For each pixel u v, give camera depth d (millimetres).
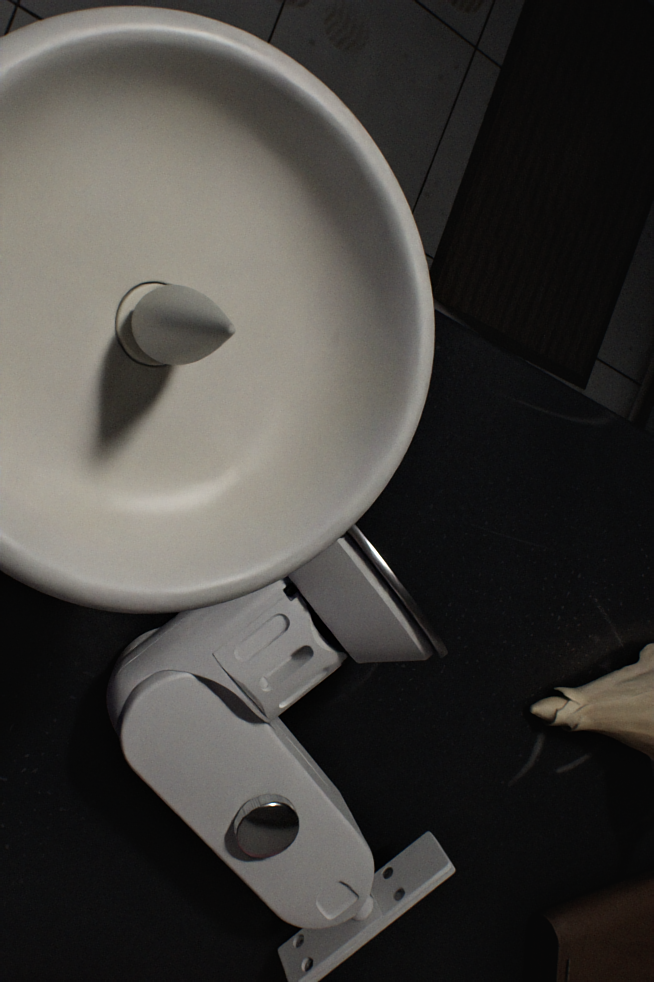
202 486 137
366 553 212
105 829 265
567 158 1405
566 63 1372
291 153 130
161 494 134
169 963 284
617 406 1555
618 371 1541
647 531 345
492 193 1355
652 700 329
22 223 119
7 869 254
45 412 125
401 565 296
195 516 135
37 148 117
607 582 340
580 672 342
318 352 141
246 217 133
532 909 354
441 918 333
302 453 140
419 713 311
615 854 371
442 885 330
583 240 1449
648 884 364
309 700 289
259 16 1155
